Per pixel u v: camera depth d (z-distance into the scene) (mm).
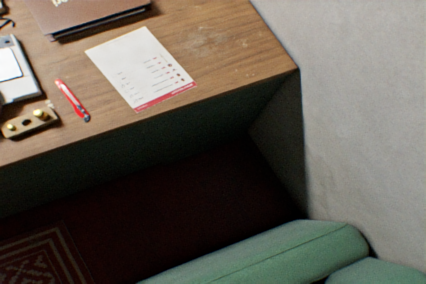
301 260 938
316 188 1161
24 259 1443
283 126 1135
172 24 855
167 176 1574
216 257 1177
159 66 823
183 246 1500
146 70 819
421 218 730
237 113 1107
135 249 1486
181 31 851
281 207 1567
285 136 1165
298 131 1051
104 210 1520
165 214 1530
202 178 1581
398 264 838
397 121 640
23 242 1458
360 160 824
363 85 672
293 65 844
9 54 778
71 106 786
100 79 807
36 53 815
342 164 913
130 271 1462
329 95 797
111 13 814
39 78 799
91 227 1499
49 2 812
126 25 847
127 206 1530
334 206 1106
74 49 823
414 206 730
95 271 1454
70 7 812
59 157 855
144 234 1504
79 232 1491
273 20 843
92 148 885
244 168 1604
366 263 920
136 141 981
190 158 1602
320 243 956
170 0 872
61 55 817
